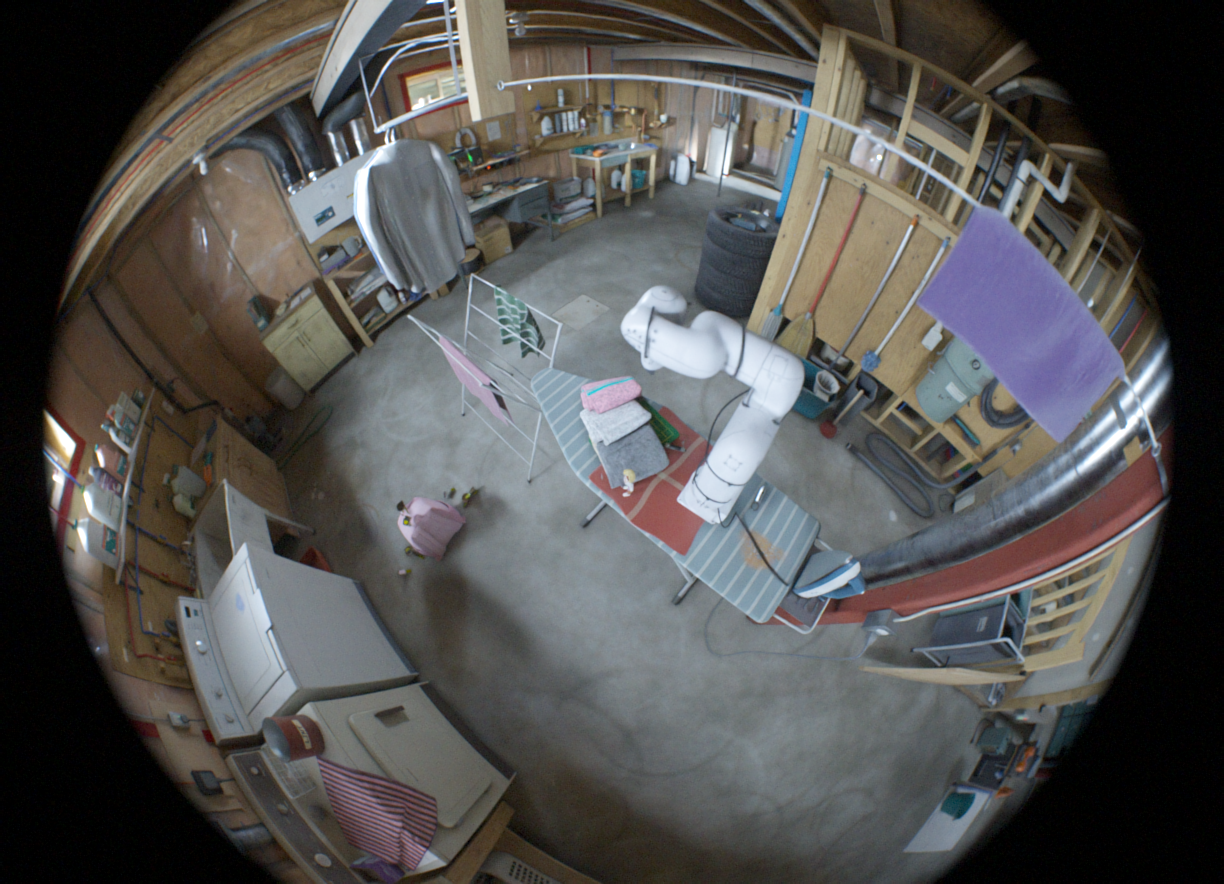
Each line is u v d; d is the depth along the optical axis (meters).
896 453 1.900
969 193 1.855
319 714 0.464
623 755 1.060
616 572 1.603
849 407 1.756
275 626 0.606
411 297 2.707
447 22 0.255
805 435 2.011
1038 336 0.118
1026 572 0.181
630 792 0.924
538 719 1.170
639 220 3.714
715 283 2.429
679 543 0.843
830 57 0.635
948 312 0.208
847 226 1.296
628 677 1.303
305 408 2.229
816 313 1.889
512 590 1.546
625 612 1.489
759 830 0.658
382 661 1.054
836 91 0.786
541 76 2.162
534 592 1.544
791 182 2.535
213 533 0.871
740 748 1.029
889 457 1.887
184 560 0.577
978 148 0.410
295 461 1.933
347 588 1.291
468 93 0.384
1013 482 0.291
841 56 0.590
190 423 1.091
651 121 3.626
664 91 3.286
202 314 1.122
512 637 1.410
